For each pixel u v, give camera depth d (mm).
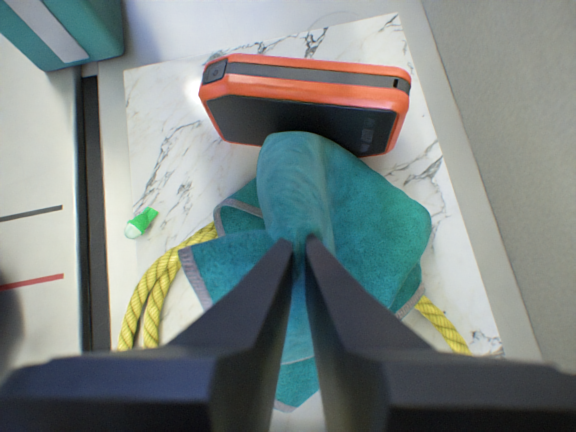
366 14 311
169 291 265
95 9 279
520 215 383
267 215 208
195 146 292
